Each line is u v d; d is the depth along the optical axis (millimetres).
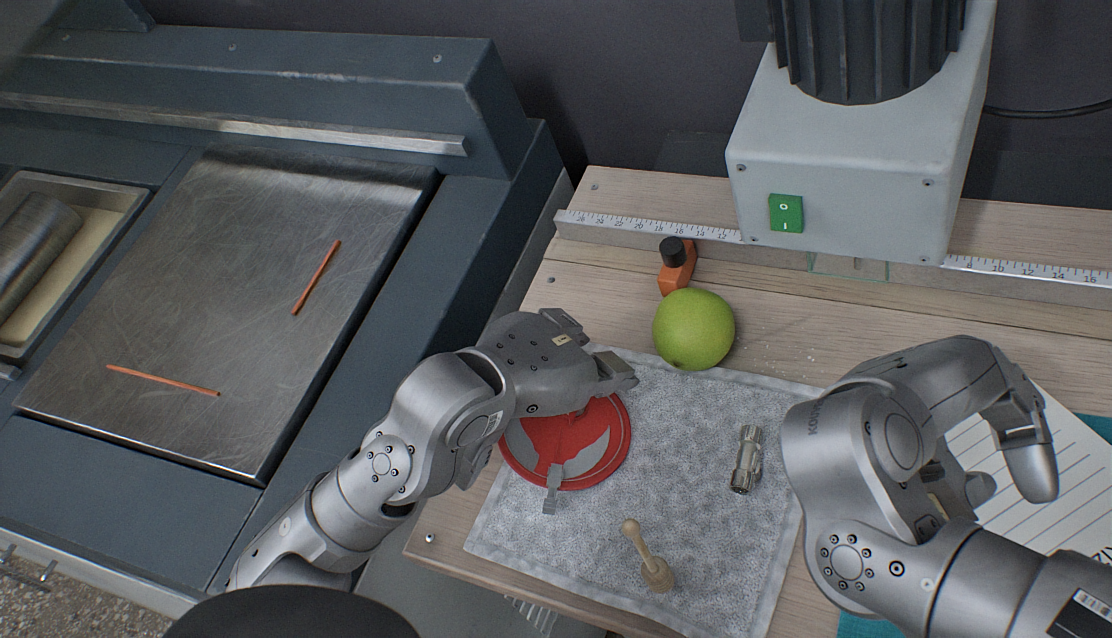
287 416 886
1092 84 833
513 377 609
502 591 729
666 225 834
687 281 823
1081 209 755
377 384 893
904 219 593
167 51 1085
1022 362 696
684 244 818
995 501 627
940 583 388
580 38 1017
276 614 296
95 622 1909
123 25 1125
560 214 881
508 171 988
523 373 614
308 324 948
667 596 668
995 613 371
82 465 946
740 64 962
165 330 1005
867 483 408
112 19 1123
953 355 475
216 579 821
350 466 593
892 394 441
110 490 916
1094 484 616
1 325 1177
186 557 844
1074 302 705
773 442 712
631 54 1008
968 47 593
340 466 603
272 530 621
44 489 942
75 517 910
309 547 602
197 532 856
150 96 1142
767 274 808
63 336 1069
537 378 617
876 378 453
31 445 984
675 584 672
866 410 420
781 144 593
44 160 1292
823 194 601
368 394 890
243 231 1063
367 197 1034
